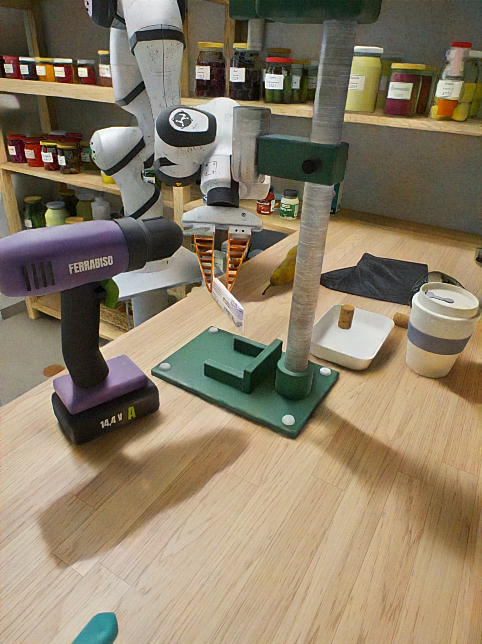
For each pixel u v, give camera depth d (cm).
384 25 133.0
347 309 73.0
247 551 40.1
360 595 37.1
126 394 51.9
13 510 42.5
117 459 48.6
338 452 51.1
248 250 174.3
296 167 44.0
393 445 52.4
